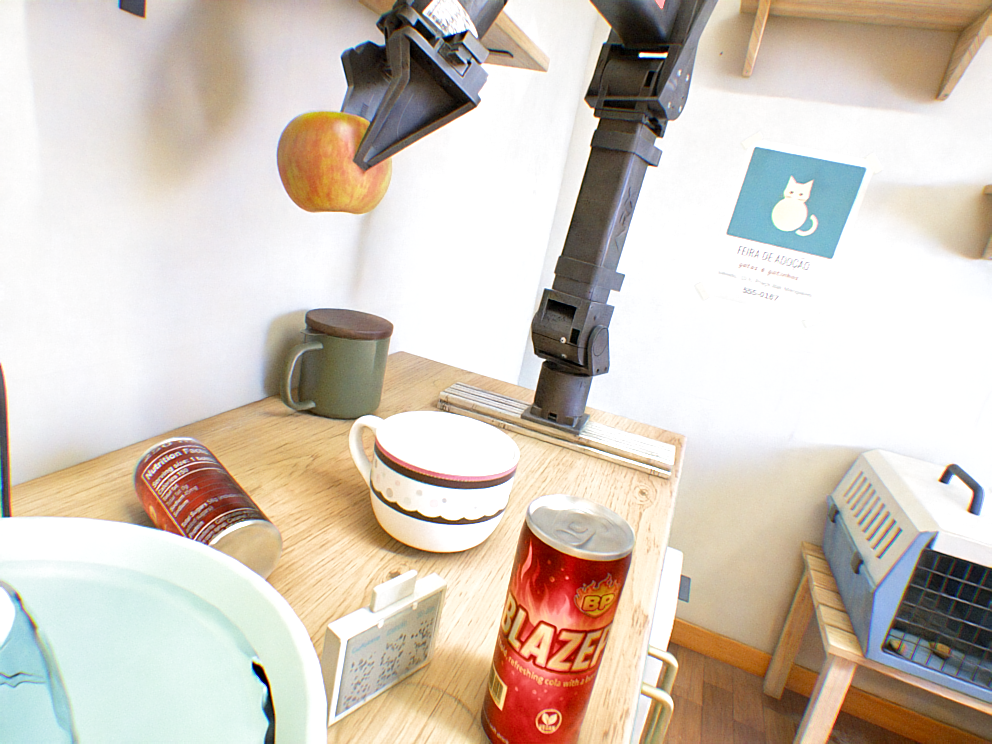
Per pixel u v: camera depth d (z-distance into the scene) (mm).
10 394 428
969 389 1358
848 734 1488
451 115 394
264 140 584
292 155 397
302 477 531
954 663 1133
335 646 292
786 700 1557
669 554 1328
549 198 1525
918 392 1392
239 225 583
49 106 402
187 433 568
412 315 982
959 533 1029
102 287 470
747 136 1420
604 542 290
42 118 400
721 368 1528
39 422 453
